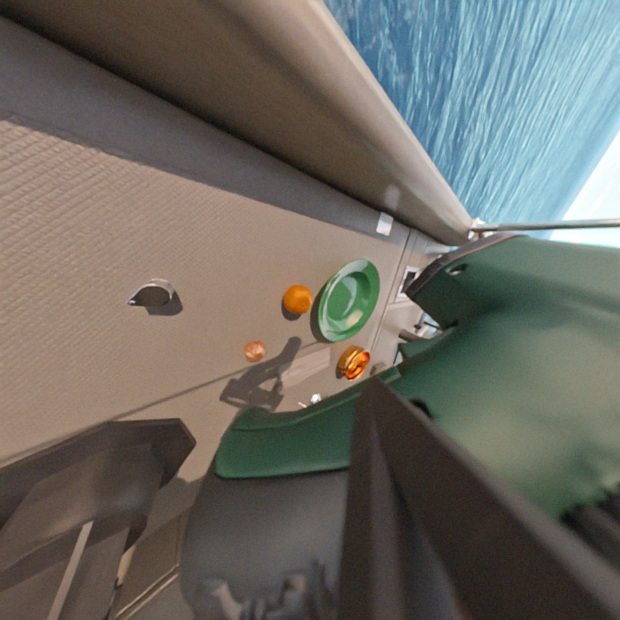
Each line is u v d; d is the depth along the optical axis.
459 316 0.056
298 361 0.378
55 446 0.176
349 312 0.430
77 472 0.182
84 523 0.155
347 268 0.318
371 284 0.403
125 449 0.213
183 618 0.558
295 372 0.381
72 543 0.153
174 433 0.249
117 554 0.167
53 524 0.150
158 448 0.243
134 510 0.182
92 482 0.176
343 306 0.399
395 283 0.543
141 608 0.404
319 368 0.438
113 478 0.187
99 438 0.193
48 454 0.171
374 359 0.689
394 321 0.664
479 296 0.053
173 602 0.481
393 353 0.824
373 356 0.668
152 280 0.176
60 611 0.136
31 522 0.150
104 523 0.165
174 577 0.444
